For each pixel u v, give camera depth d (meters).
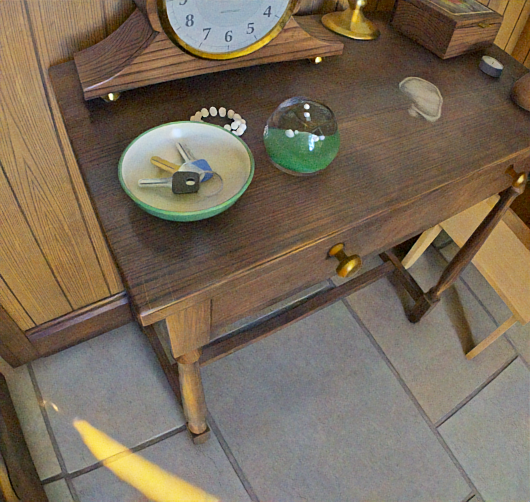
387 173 0.392
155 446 0.894
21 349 0.909
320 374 1.037
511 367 1.080
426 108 0.472
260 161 0.383
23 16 0.412
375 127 0.434
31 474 0.762
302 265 0.417
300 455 0.913
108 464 0.854
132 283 0.298
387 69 0.518
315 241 0.337
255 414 0.963
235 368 1.027
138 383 0.978
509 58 0.628
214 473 0.872
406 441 0.945
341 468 0.900
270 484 0.868
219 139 0.364
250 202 0.352
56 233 0.722
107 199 0.341
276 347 1.070
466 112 0.482
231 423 0.945
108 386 0.963
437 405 1.005
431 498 0.860
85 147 0.376
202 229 0.331
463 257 0.878
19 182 0.596
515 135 0.470
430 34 0.552
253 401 0.982
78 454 0.856
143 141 0.348
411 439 0.949
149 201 0.326
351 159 0.398
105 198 0.341
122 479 0.838
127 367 0.998
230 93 0.444
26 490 0.637
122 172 0.320
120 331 1.051
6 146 0.536
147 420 0.927
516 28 0.938
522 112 0.512
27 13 0.411
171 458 0.882
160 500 0.822
